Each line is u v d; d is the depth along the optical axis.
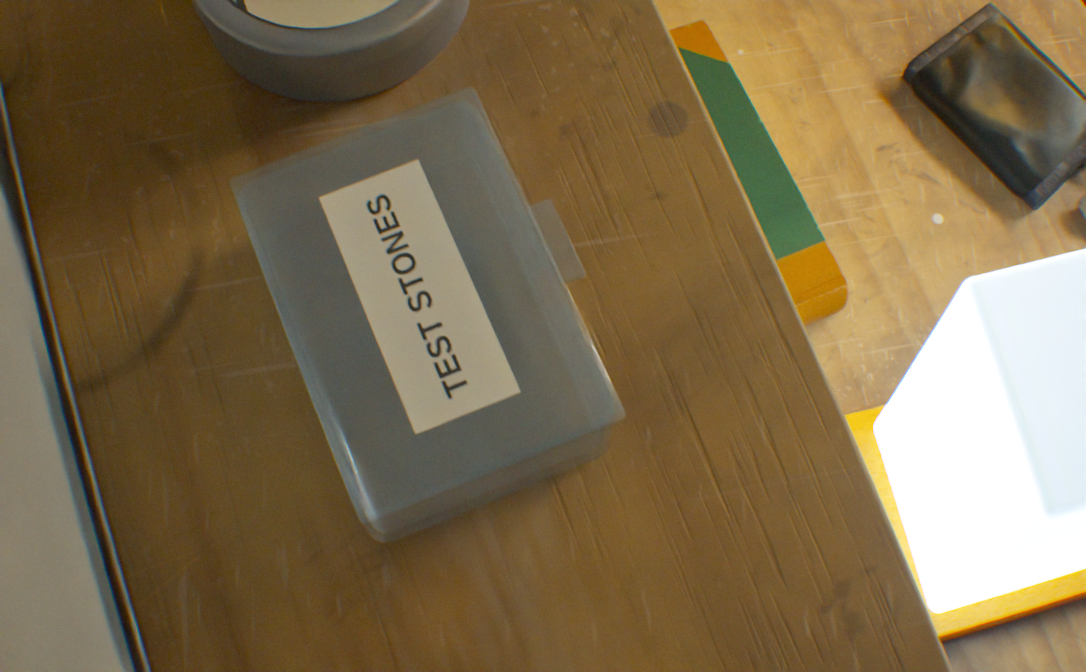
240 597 0.405
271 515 0.413
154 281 0.438
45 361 0.424
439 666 0.398
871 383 0.950
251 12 0.433
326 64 0.433
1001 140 0.986
